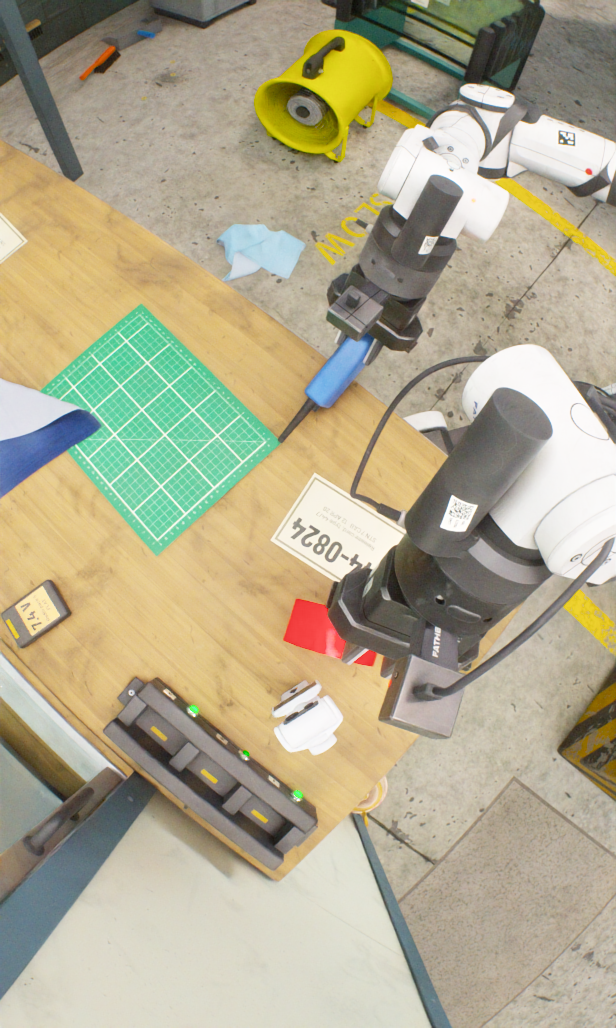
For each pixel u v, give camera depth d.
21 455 0.767
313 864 0.855
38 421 0.765
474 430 0.260
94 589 0.738
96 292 0.813
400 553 0.370
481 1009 1.388
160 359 0.789
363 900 0.831
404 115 1.977
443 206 0.449
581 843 1.505
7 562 0.743
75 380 0.784
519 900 1.473
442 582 0.332
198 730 0.656
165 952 0.385
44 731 0.695
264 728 0.709
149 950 0.374
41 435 0.769
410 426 0.778
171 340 0.794
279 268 1.824
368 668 0.723
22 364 0.793
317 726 0.540
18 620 0.712
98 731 0.706
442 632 0.356
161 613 0.734
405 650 0.411
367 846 1.173
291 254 1.828
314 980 0.482
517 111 0.560
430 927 1.463
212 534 0.751
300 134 1.850
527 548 0.301
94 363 0.789
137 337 0.796
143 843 0.550
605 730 1.395
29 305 0.810
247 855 0.678
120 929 0.377
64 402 0.768
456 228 0.497
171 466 0.763
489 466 0.258
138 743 0.636
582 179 0.586
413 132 0.487
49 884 0.361
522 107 0.560
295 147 1.851
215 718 0.711
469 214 0.479
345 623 0.412
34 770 0.685
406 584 0.359
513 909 1.467
